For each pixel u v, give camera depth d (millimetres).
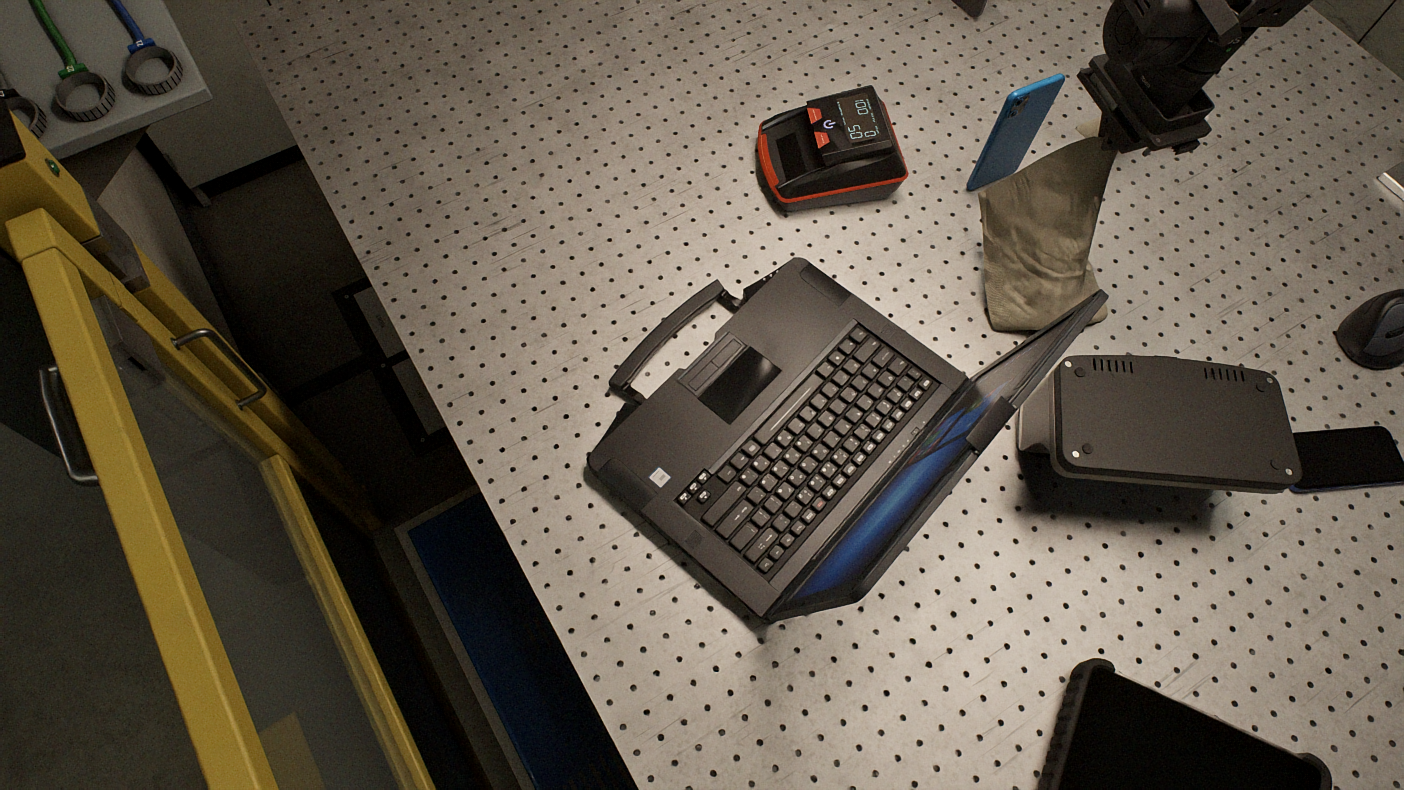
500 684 1606
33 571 1679
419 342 984
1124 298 1030
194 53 1735
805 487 895
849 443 918
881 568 618
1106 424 829
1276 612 874
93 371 734
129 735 1557
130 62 988
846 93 1053
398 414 1834
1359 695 841
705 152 1111
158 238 1611
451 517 1740
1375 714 834
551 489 913
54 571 1680
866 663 844
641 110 1139
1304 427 963
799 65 1180
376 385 1864
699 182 1090
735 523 877
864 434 922
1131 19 710
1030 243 952
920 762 807
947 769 804
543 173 1091
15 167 781
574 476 920
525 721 1579
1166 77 758
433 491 1765
